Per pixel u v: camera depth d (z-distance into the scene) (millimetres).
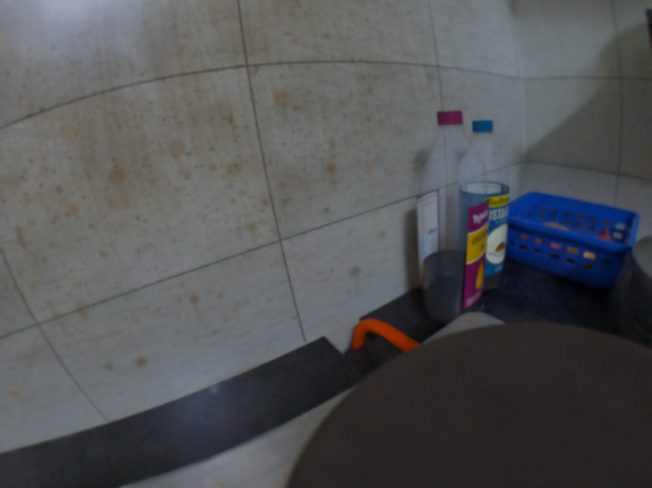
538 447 103
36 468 170
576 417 109
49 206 198
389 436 129
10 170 167
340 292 408
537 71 513
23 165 175
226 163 285
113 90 207
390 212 420
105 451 220
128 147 230
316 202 353
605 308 328
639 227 418
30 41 145
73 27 165
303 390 316
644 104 340
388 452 121
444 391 150
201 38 236
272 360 369
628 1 278
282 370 350
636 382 107
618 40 333
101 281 241
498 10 456
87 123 202
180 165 261
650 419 85
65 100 184
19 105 158
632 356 121
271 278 346
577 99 461
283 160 318
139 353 276
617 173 436
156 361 289
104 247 237
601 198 483
